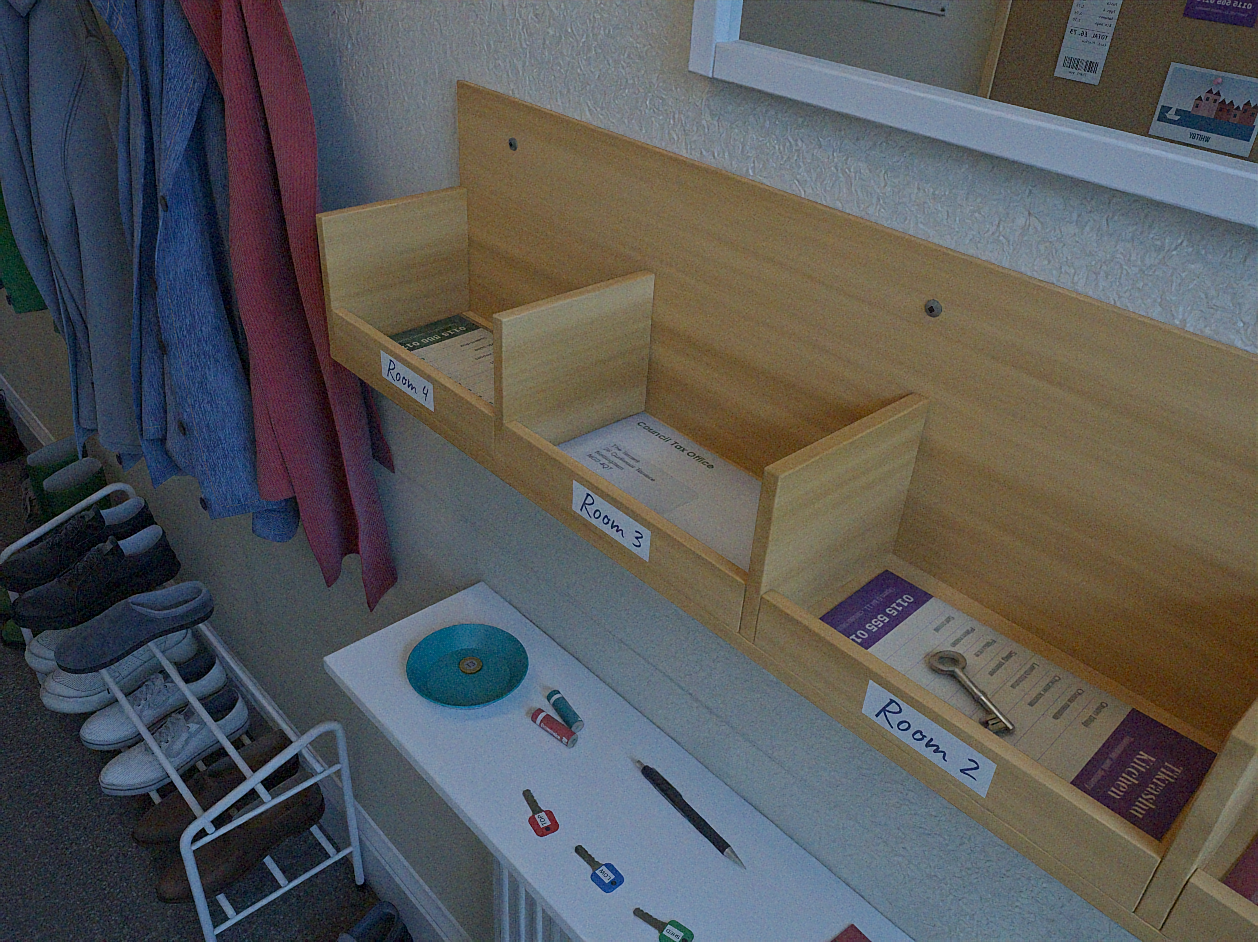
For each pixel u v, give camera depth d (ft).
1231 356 1.608
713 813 2.977
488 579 3.782
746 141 2.211
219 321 3.879
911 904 2.641
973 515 2.067
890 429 1.984
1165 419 1.717
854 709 1.829
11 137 4.430
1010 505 1.995
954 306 1.940
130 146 3.666
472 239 3.068
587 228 2.658
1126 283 1.716
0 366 9.750
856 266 2.075
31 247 4.734
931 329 1.994
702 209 2.336
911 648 1.994
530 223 2.830
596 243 2.651
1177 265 1.647
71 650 5.813
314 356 3.797
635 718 3.272
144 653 6.700
